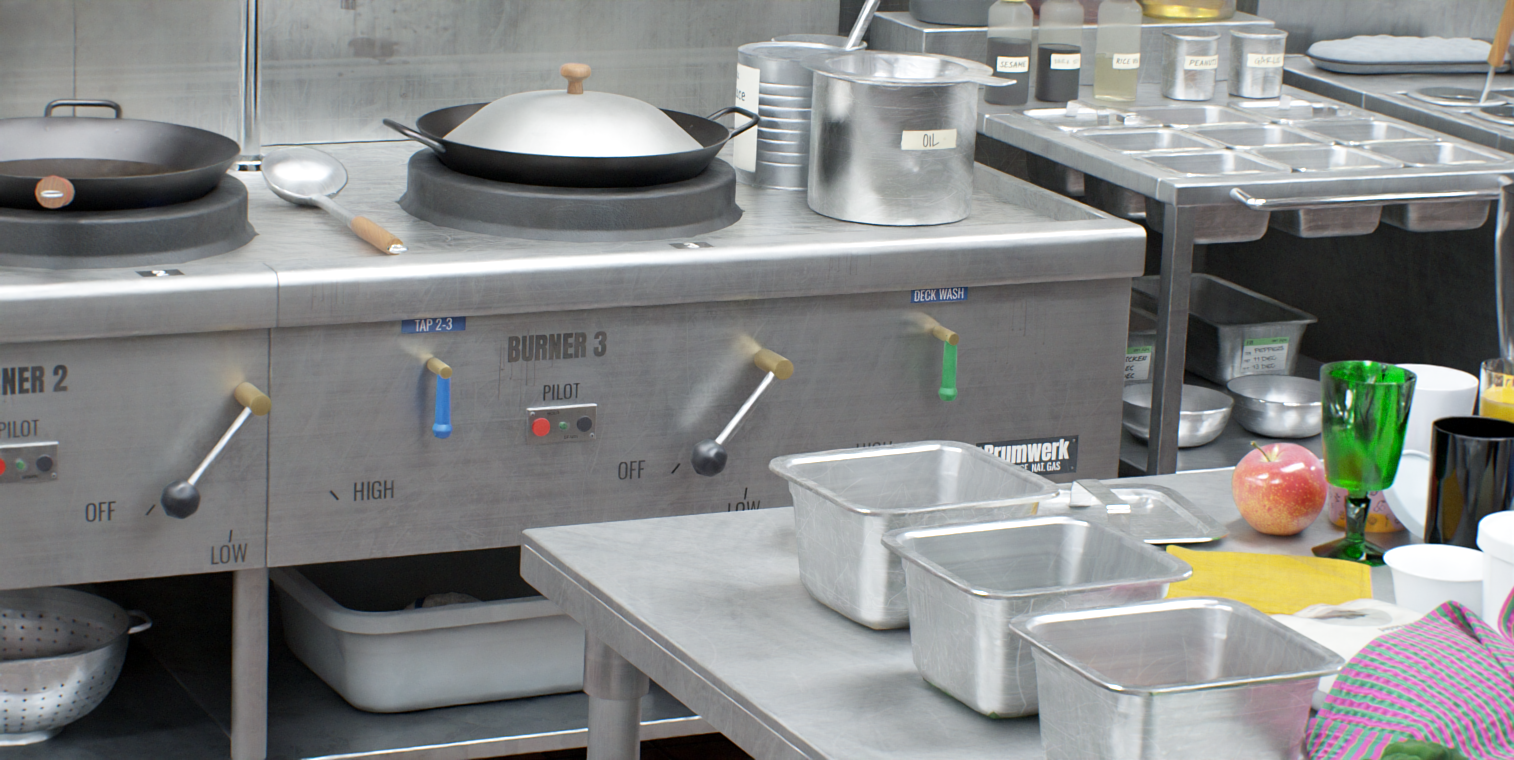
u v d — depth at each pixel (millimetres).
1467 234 5251
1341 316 5553
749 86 4973
